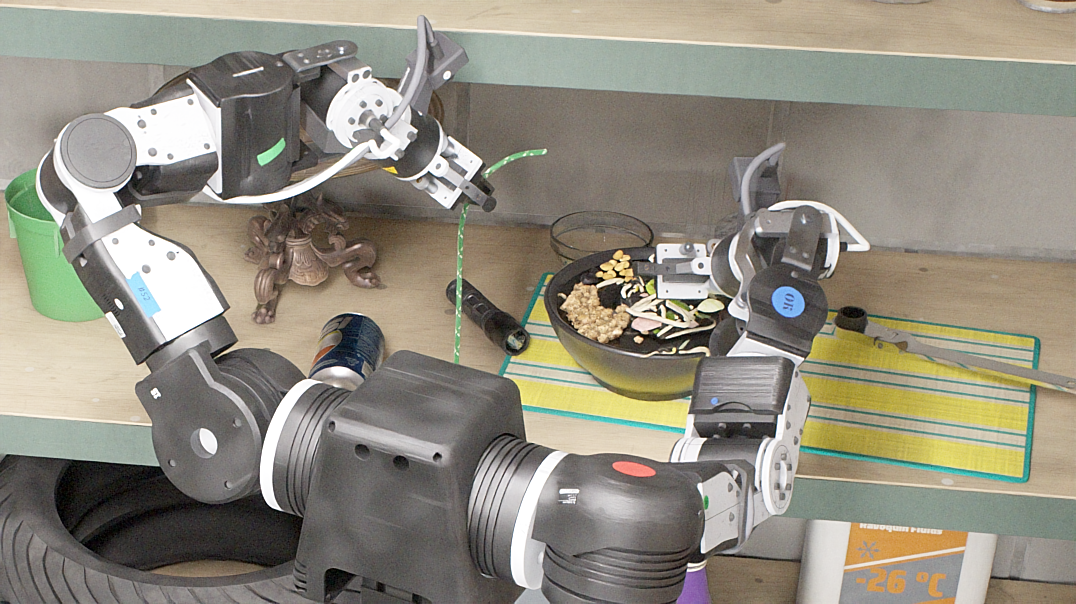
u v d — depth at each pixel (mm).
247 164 1750
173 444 1696
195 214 2479
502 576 1611
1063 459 2077
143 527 2660
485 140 2408
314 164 1793
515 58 1873
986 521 2055
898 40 1840
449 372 1641
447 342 2255
